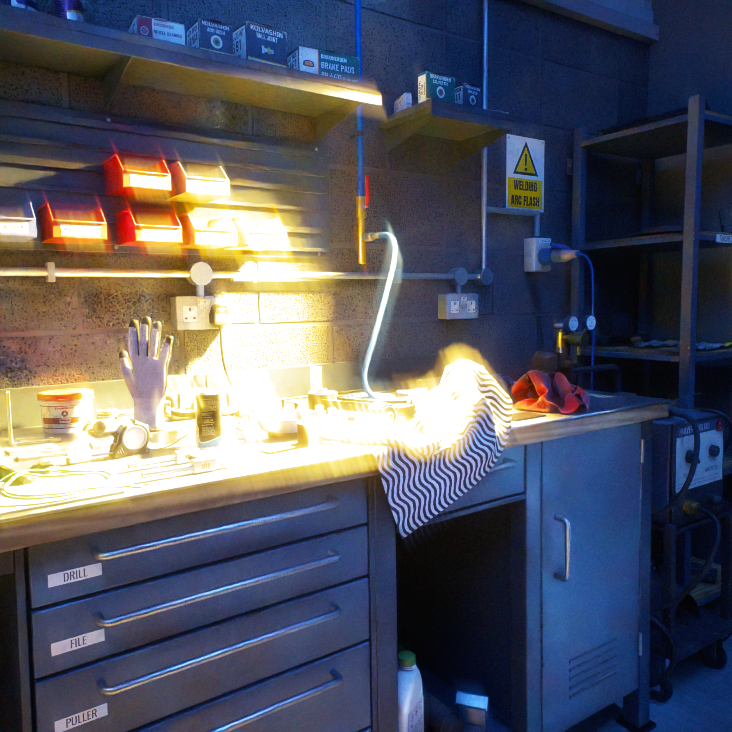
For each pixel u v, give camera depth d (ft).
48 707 3.073
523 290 8.002
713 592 7.787
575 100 8.295
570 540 5.196
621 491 5.542
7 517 2.834
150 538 3.284
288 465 3.616
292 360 6.249
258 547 3.630
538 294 8.160
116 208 5.218
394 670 4.248
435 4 6.943
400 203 6.857
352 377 6.576
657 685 6.242
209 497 3.355
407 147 6.853
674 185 8.896
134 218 5.251
